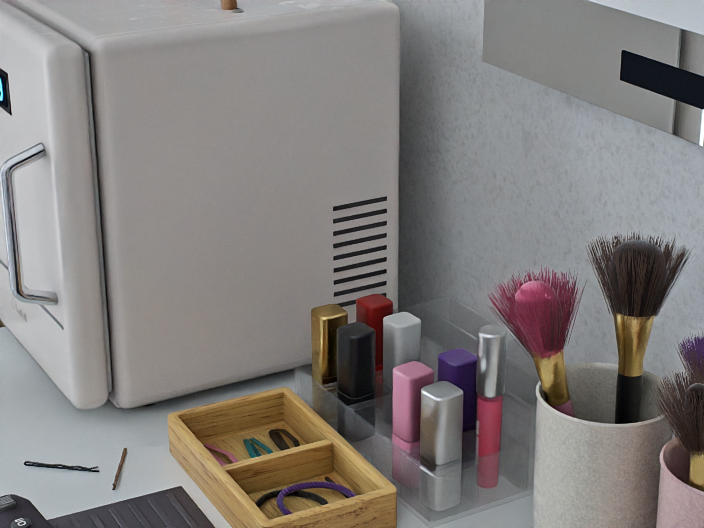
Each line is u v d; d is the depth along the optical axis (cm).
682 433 70.5
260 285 100.8
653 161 86.9
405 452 90.1
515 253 101.3
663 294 80.1
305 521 83.7
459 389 86.6
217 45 93.3
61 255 93.5
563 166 94.7
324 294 103.6
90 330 95.5
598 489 79.5
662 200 86.9
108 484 92.2
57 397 103.0
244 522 85.2
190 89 93.4
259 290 100.8
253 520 83.8
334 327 96.6
